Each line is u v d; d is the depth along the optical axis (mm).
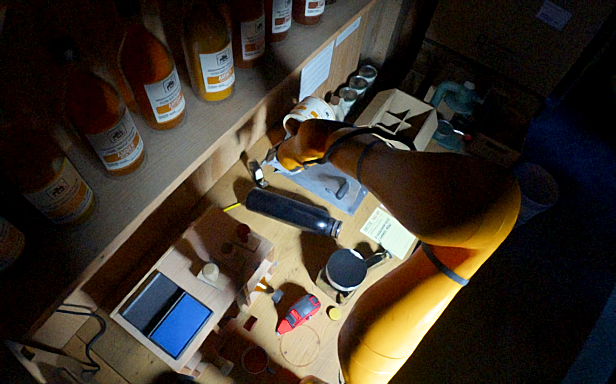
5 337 573
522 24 1715
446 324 1801
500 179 313
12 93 403
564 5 1545
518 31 1750
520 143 1811
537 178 2061
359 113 1686
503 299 1913
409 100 1458
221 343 809
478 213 293
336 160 504
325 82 1461
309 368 816
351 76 1756
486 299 1902
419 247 414
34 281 415
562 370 1724
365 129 447
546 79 1834
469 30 1888
